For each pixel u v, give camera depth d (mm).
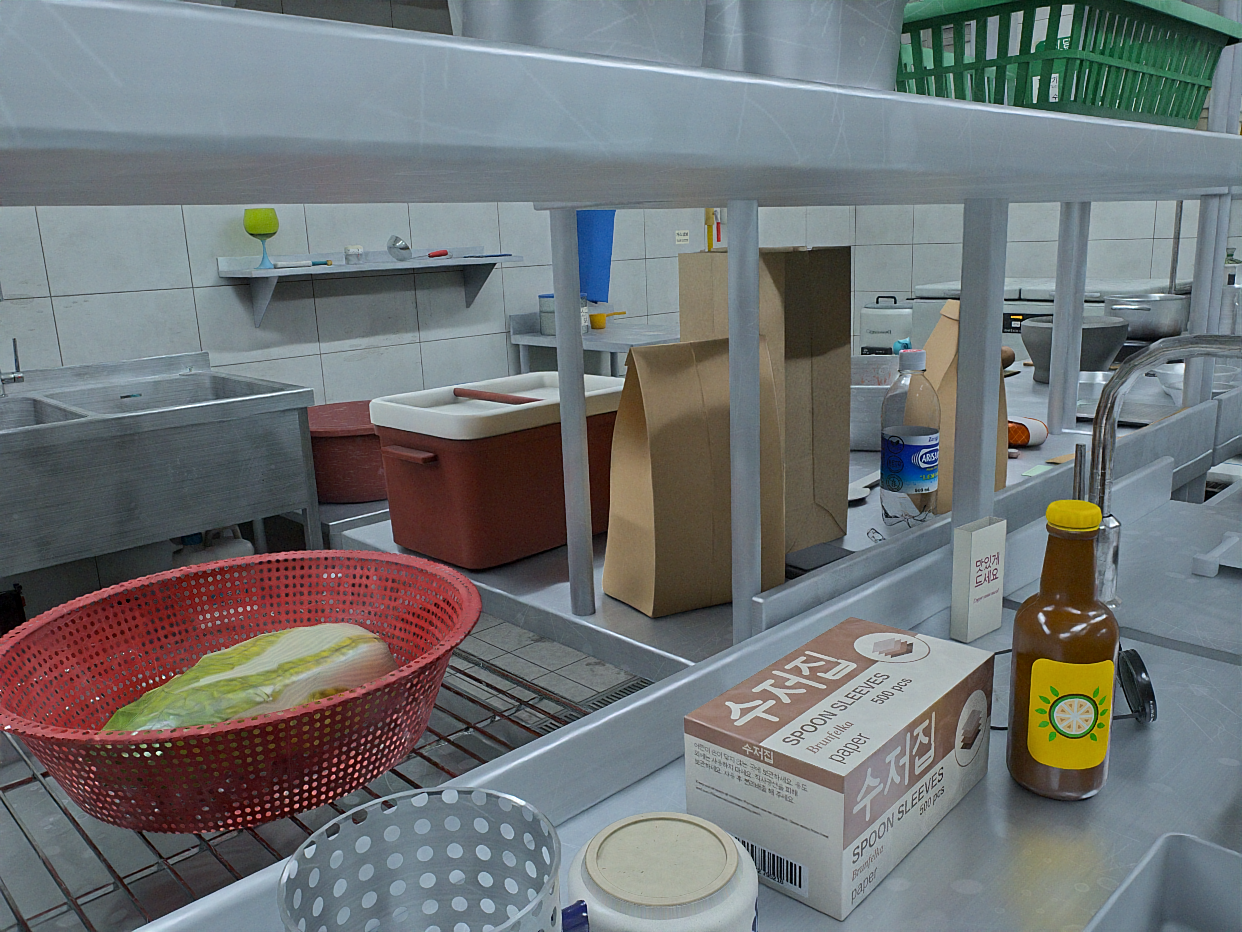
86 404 2826
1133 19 562
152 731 669
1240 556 1049
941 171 382
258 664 869
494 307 3923
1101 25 538
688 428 965
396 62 216
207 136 191
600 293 4111
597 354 4340
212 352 3183
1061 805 648
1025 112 419
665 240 4532
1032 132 425
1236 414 1663
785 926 546
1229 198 1550
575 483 970
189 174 239
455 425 1087
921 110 362
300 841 849
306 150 205
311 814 889
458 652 1055
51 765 798
